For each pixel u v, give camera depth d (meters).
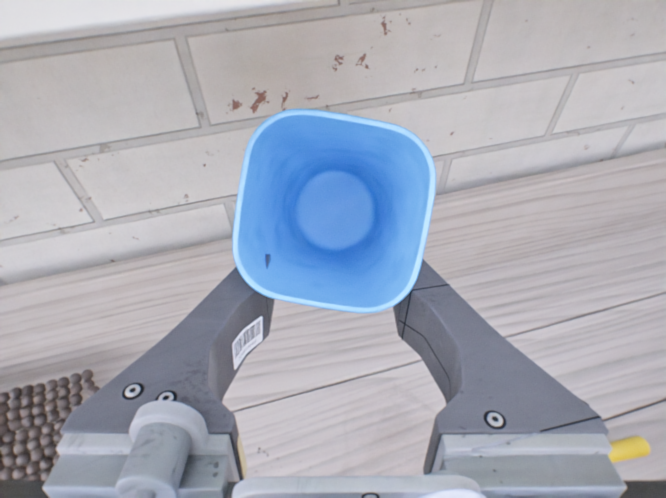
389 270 0.163
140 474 0.080
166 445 0.086
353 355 0.465
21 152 0.298
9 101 0.270
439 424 0.102
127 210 0.362
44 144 0.298
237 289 0.145
